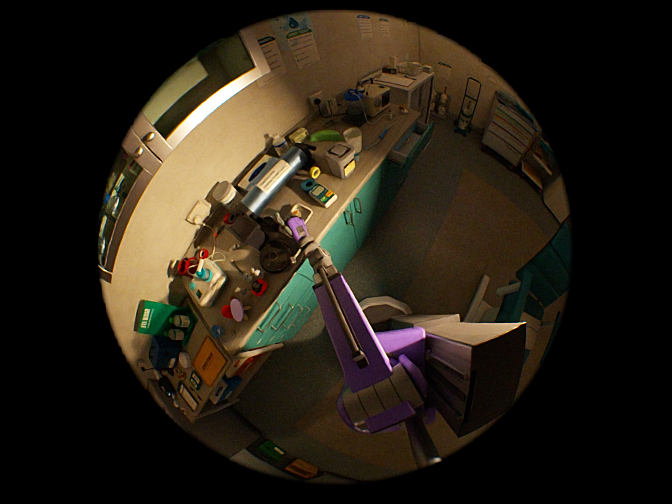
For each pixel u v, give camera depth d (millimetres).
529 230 1358
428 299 1413
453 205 1645
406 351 424
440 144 1945
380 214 1535
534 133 823
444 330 427
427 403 373
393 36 864
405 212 1707
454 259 1476
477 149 1845
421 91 1174
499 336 203
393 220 1700
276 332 998
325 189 804
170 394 619
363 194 971
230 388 1087
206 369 741
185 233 769
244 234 692
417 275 1498
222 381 1034
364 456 920
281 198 869
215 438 642
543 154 1086
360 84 847
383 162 956
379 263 1592
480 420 141
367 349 348
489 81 996
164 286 745
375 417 231
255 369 1273
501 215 1502
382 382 280
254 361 1263
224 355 766
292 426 1162
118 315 409
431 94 1374
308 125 1057
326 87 949
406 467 715
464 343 245
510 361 176
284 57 577
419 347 420
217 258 825
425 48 1194
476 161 1781
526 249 1309
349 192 814
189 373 741
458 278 1414
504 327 234
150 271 626
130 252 476
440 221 1617
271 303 716
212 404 1070
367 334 374
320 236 772
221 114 585
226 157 763
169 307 723
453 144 1921
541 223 1326
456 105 1830
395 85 990
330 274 565
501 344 196
